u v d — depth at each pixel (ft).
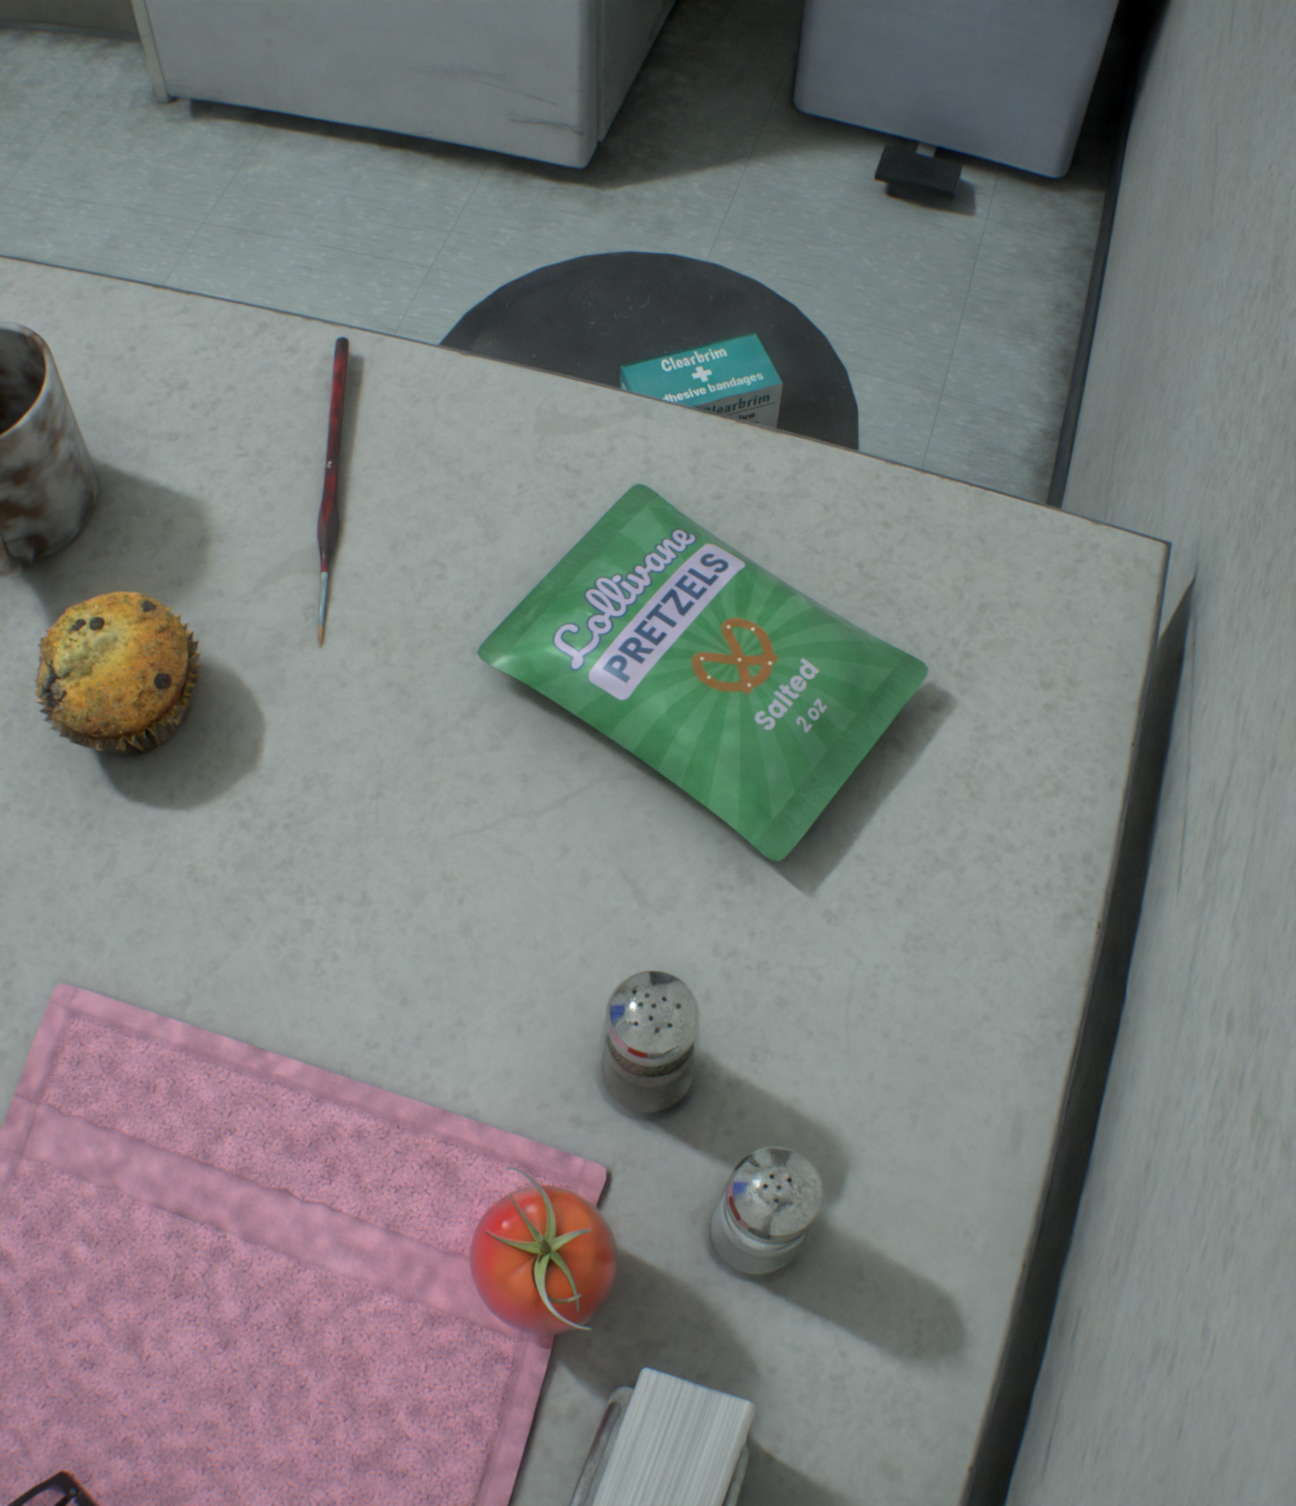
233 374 2.604
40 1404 1.855
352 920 2.182
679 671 2.228
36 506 2.312
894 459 5.571
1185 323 3.332
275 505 2.484
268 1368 1.895
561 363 3.795
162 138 6.262
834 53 5.914
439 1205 2.000
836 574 2.454
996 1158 2.058
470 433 2.556
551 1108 2.075
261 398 2.581
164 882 2.197
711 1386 1.918
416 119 5.971
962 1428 1.898
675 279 3.932
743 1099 2.088
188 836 2.229
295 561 2.438
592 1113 2.073
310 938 2.168
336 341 2.589
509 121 5.853
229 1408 1.870
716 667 2.233
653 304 3.890
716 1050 2.116
